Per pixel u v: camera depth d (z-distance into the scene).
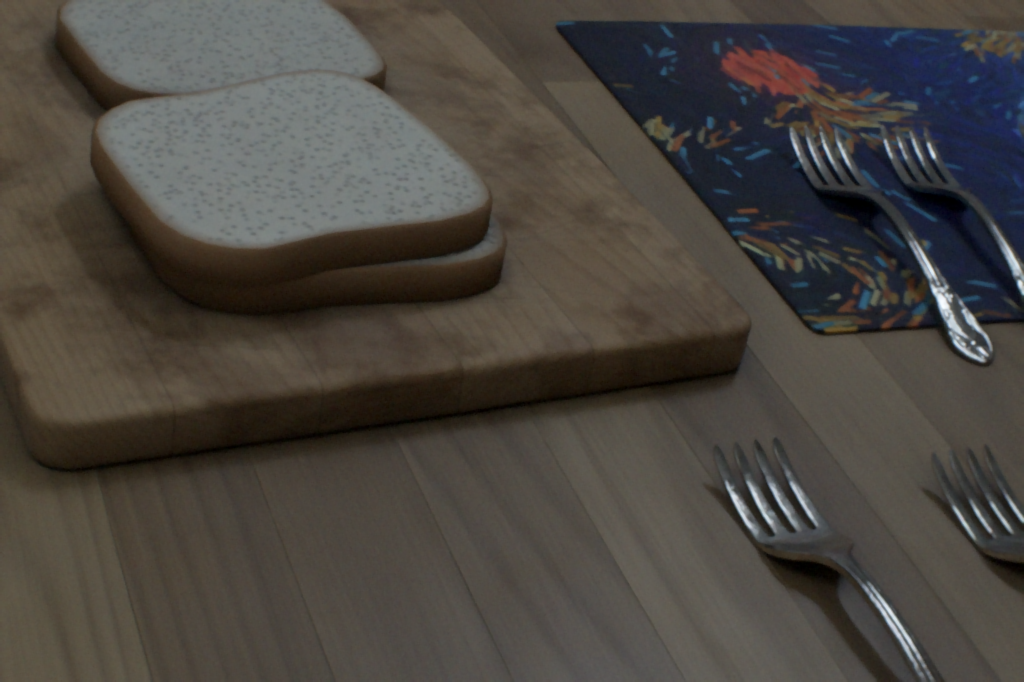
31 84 0.653
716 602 0.495
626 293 0.591
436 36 0.742
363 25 0.740
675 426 0.563
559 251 0.607
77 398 0.497
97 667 0.436
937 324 0.641
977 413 0.597
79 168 0.605
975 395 0.606
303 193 0.561
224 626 0.456
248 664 0.446
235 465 0.513
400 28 0.743
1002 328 0.649
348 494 0.510
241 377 0.518
